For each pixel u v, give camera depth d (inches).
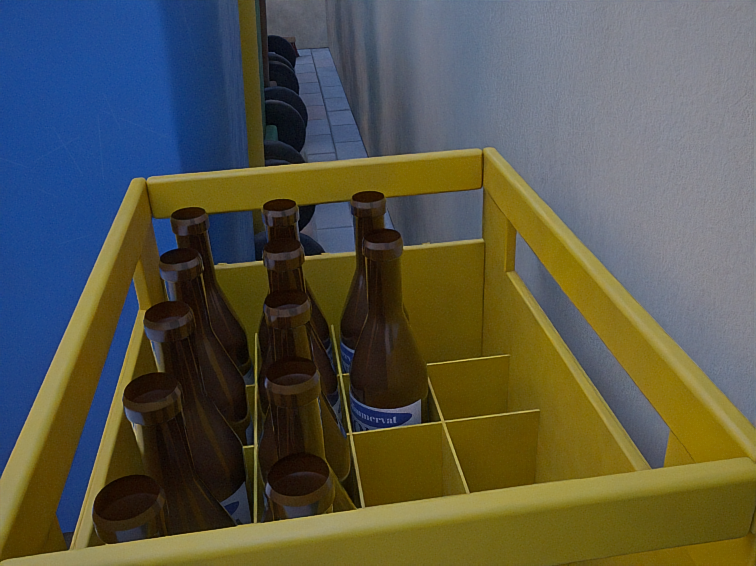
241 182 23.36
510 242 23.16
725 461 10.95
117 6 23.85
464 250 25.87
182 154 26.70
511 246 23.23
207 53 25.64
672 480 10.65
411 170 23.99
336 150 95.05
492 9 31.01
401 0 54.48
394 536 10.22
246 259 35.06
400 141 62.14
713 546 12.66
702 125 15.92
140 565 9.81
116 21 24.08
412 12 50.32
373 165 23.73
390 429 21.27
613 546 10.96
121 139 26.09
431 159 23.92
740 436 11.45
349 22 99.97
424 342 27.45
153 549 9.92
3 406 31.34
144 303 22.33
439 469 22.26
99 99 25.28
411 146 56.44
